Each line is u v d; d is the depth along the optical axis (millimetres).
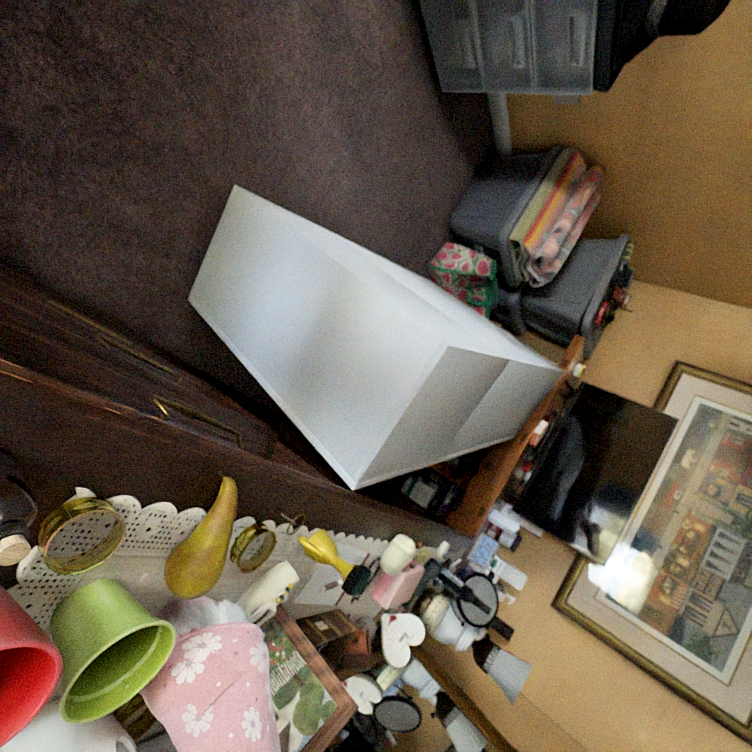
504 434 1574
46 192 853
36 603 363
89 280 974
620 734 1703
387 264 1497
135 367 619
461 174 1991
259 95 1107
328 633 785
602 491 1819
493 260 1962
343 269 851
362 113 1394
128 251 1014
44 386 310
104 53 837
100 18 812
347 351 838
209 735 397
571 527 1816
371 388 802
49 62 782
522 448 1865
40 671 303
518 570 2010
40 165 830
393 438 802
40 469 323
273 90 1131
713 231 1873
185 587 425
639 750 1663
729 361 2078
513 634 1984
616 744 1696
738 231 1806
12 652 316
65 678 330
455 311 1341
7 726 289
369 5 1253
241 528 541
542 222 1800
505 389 1165
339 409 846
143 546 431
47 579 364
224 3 962
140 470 392
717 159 1600
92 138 875
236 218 1062
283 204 1300
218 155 1088
